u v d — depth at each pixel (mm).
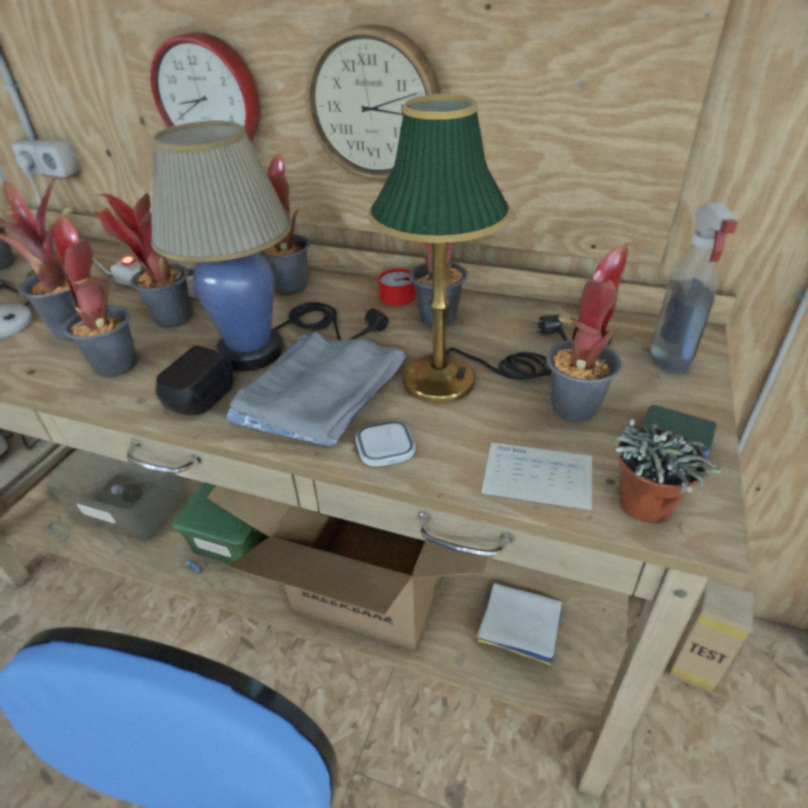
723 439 893
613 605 1438
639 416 940
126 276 1321
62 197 1531
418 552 1572
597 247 1130
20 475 1980
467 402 981
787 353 1145
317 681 1523
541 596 1422
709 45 889
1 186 1581
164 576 1547
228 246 877
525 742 1394
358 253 1308
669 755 1362
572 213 1107
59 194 1528
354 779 1347
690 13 873
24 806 1328
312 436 886
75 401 1020
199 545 1544
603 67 951
